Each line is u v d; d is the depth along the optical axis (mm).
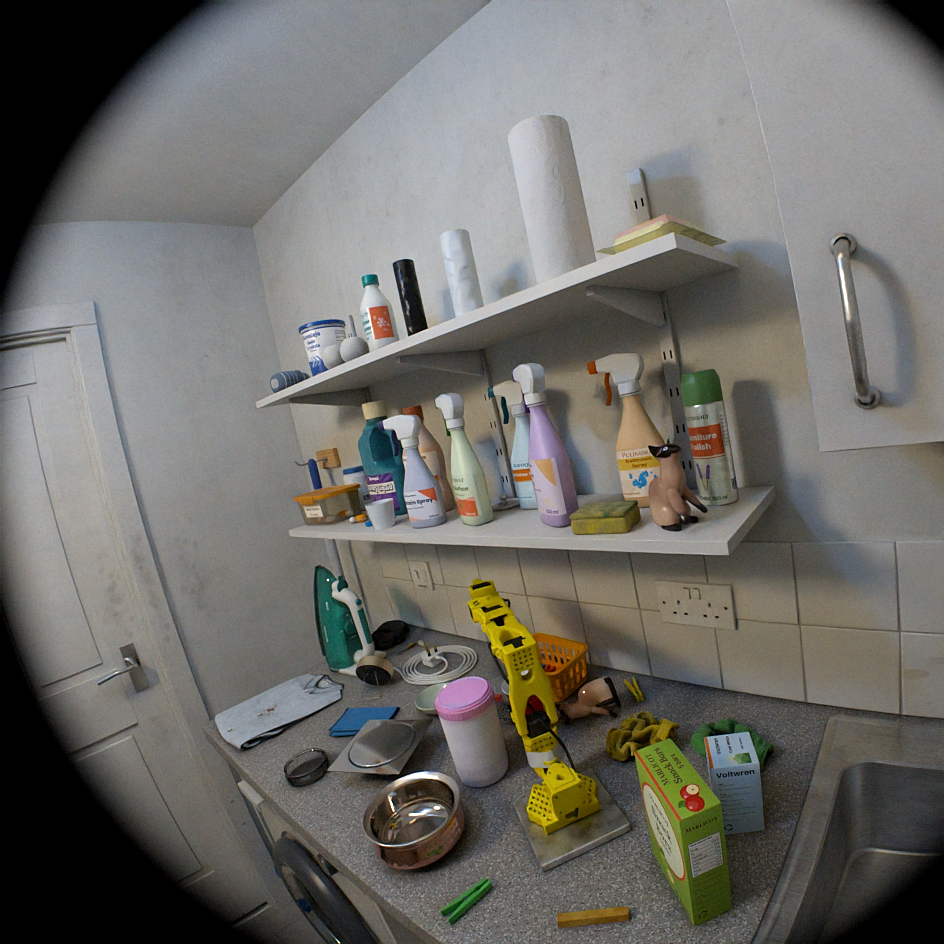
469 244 813
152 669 1339
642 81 759
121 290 1313
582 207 666
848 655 755
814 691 800
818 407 426
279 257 1561
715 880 481
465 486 909
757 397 769
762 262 720
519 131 645
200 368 1489
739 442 801
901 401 384
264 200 1480
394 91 1095
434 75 1013
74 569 1216
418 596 1463
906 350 374
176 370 1431
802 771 670
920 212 345
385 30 903
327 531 1187
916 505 661
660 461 656
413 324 898
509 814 716
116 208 1233
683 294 804
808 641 791
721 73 685
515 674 708
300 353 1595
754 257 725
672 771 532
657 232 591
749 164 697
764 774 685
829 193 382
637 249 565
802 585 780
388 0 822
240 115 1040
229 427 1549
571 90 836
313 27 839
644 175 797
